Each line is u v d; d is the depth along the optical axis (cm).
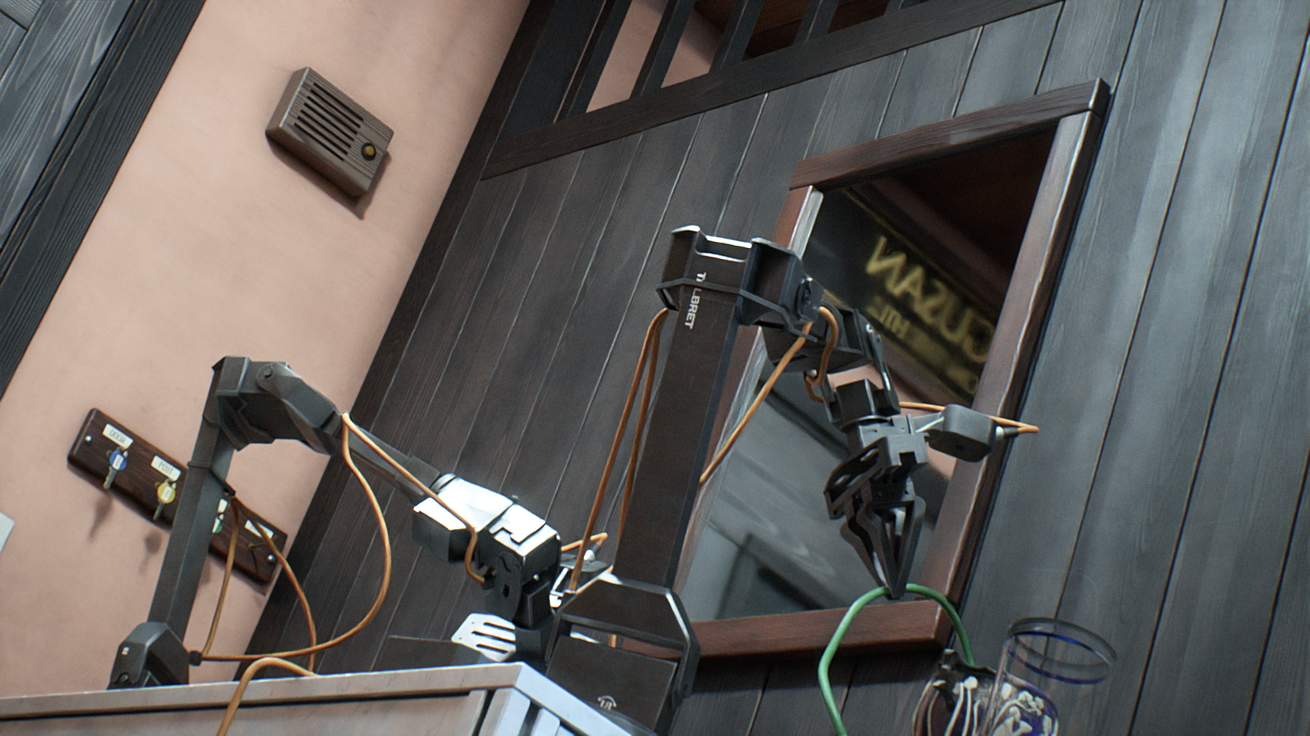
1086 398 267.2
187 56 379.7
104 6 373.1
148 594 358.3
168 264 370.8
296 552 370.9
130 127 370.0
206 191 377.0
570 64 412.7
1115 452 259.3
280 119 382.7
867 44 337.6
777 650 275.8
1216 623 236.6
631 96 382.4
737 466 302.3
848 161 320.1
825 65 342.2
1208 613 238.0
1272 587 234.2
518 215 381.0
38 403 354.2
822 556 281.3
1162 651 239.5
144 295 367.4
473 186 396.9
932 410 233.1
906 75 326.8
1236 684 230.8
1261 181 266.7
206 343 371.9
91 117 366.5
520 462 340.7
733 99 354.7
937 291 293.7
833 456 290.1
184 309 370.8
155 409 364.8
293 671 171.1
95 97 369.2
